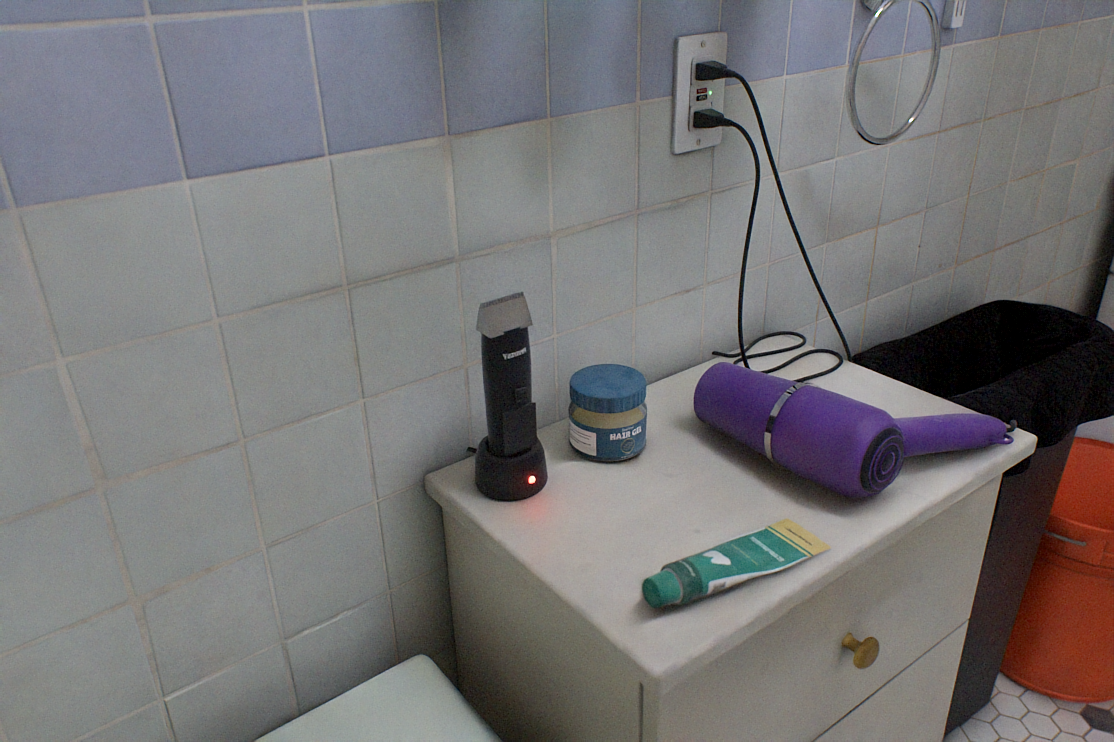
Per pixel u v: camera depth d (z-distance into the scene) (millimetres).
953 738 1529
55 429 656
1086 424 1779
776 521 790
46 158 594
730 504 815
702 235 1007
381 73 712
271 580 815
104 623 731
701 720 726
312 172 705
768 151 913
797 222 1104
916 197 1247
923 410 959
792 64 1001
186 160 646
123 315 656
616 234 927
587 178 877
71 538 690
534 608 799
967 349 1334
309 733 800
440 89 749
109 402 672
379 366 805
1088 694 1579
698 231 1001
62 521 682
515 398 793
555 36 799
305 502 807
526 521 799
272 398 752
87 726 754
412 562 910
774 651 762
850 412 788
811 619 784
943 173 1268
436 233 794
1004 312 1383
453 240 808
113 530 709
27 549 673
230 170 667
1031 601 1551
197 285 681
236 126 659
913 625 927
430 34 726
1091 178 1559
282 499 791
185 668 791
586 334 950
